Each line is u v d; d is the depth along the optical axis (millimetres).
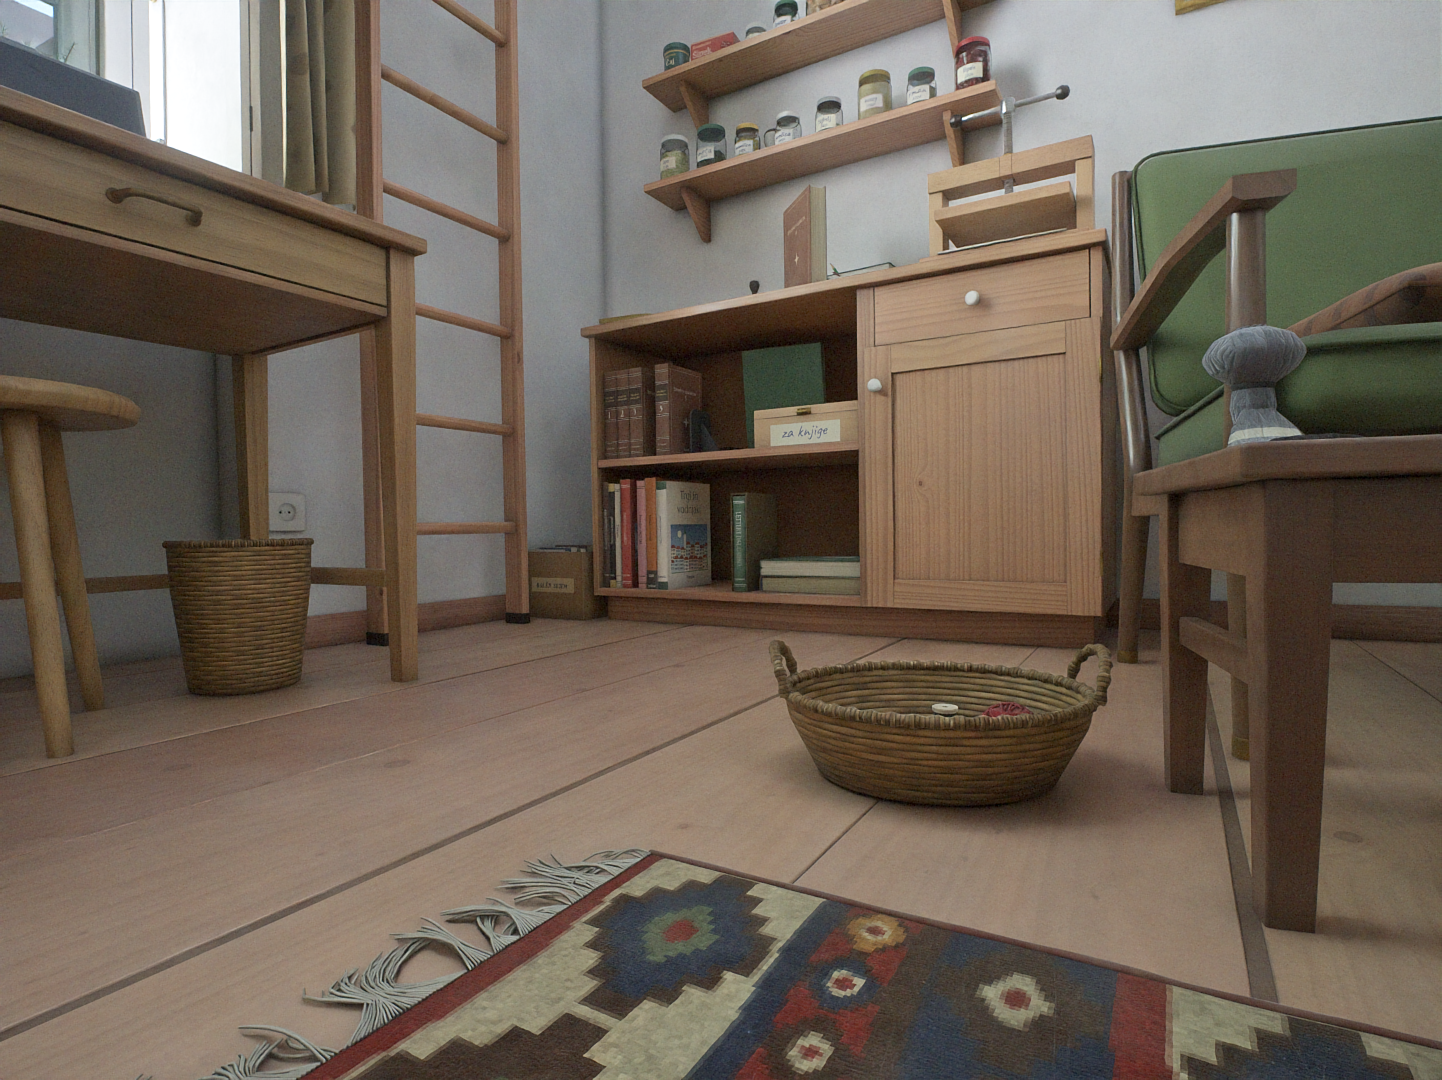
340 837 631
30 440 889
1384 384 738
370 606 1699
